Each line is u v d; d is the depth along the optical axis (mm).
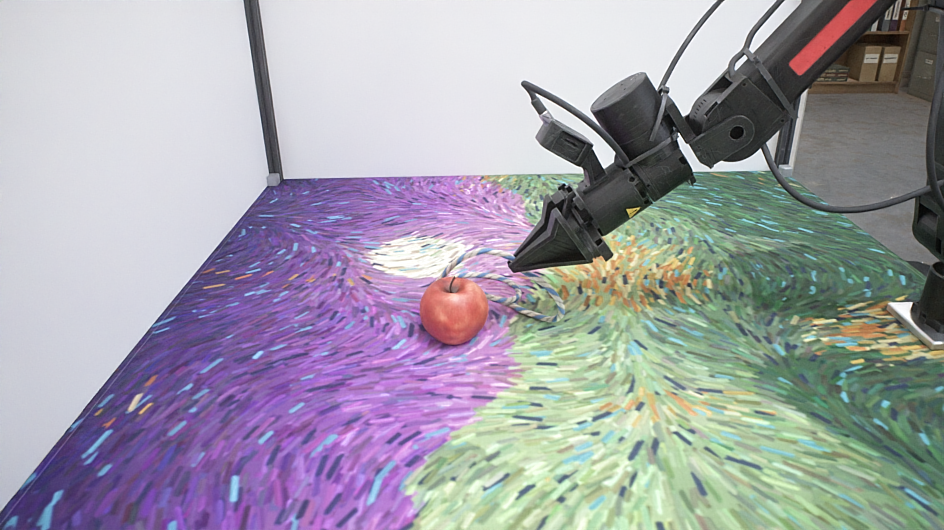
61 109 591
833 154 3874
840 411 598
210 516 499
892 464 536
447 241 956
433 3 1098
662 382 644
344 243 955
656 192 653
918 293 795
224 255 925
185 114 852
